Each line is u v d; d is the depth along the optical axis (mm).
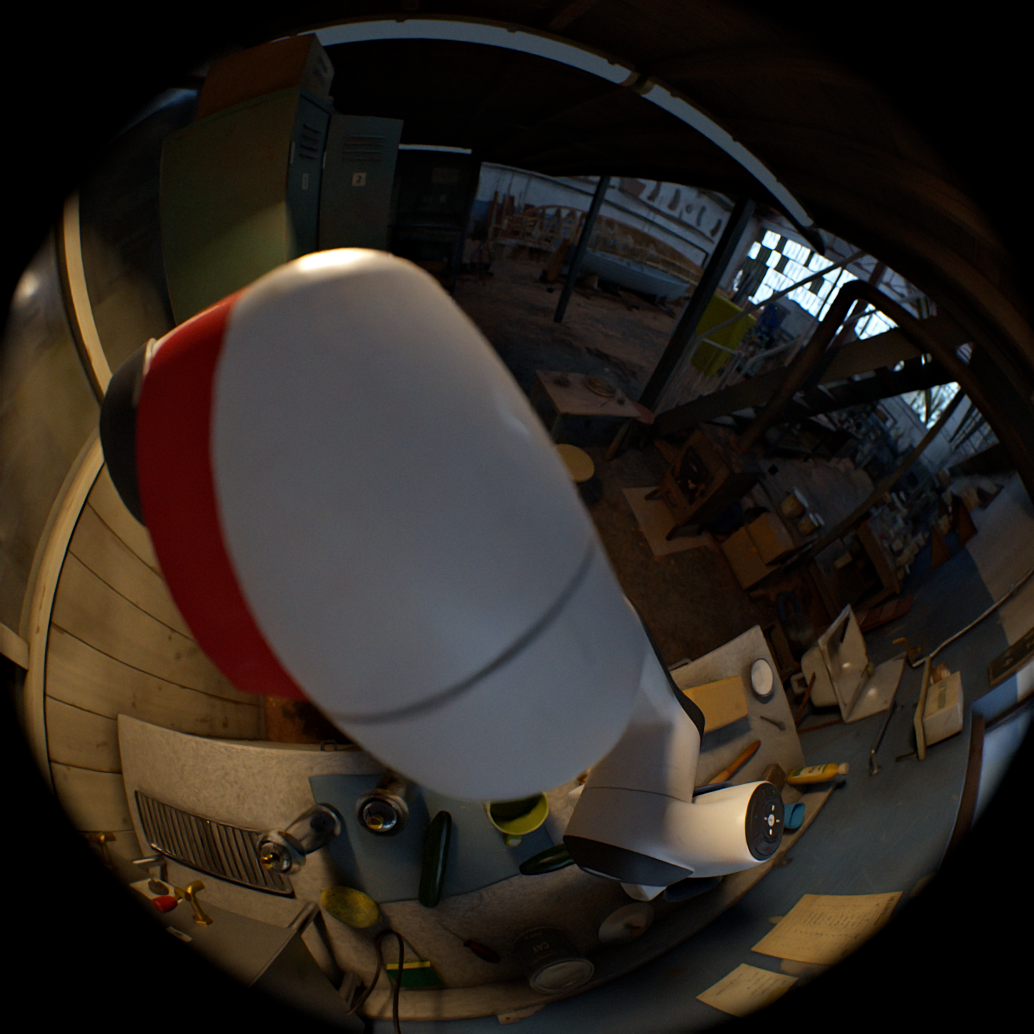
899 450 4743
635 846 122
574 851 139
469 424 57
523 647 57
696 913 182
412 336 54
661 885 102
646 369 3743
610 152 1509
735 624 1694
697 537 2072
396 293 54
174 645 458
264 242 427
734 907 155
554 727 61
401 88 671
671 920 190
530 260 7163
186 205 204
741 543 1897
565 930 200
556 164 2578
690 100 370
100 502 249
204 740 256
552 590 62
